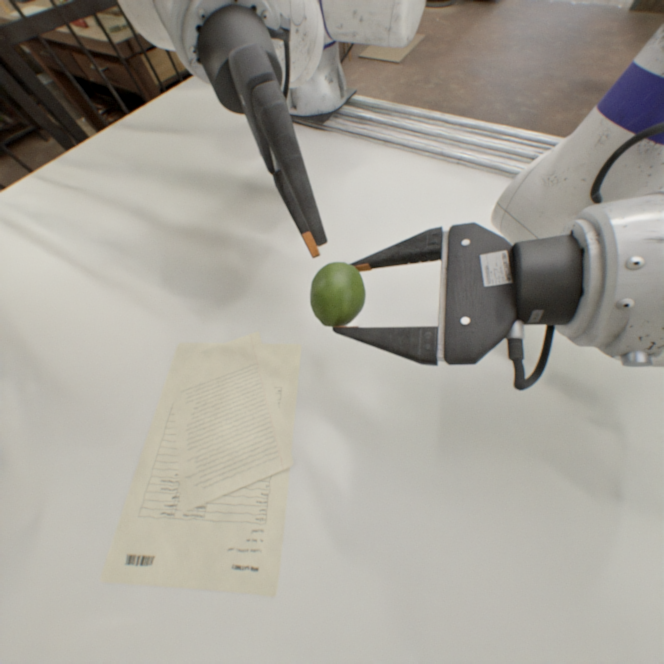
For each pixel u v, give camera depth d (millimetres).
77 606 260
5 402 363
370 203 510
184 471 309
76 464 321
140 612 255
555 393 328
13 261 491
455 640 235
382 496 288
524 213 258
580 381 333
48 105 864
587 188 211
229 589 259
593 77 2460
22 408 357
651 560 252
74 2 824
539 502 278
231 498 295
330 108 624
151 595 261
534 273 150
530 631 235
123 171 609
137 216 531
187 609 254
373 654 234
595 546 259
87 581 268
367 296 411
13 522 296
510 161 547
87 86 2357
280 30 204
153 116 725
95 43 1089
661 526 264
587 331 146
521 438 307
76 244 503
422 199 508
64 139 939
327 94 599
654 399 319
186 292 434
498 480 289
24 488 312
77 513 297
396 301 404
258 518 285
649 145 176
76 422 345
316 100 600
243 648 240
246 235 488
